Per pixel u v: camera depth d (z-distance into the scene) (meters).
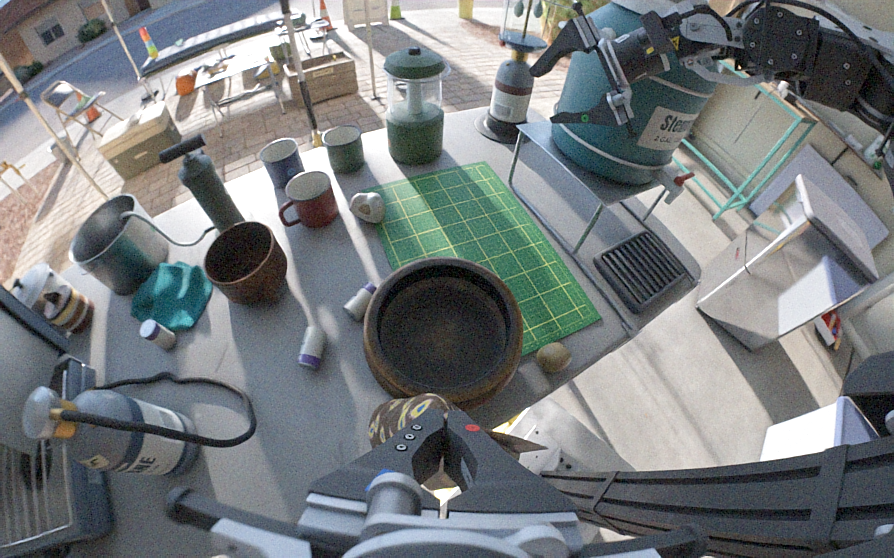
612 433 1.108
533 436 0.653
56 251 1.365
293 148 0.618
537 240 0.589
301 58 2.773
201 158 0.417
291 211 0.597
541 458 0.629
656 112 0.345
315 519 0.074
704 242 1.691
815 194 0.823
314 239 0.563
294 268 0.529
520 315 0.396
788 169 1.573
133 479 0.320
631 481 0.312
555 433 0.667
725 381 1.228
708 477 0.198
